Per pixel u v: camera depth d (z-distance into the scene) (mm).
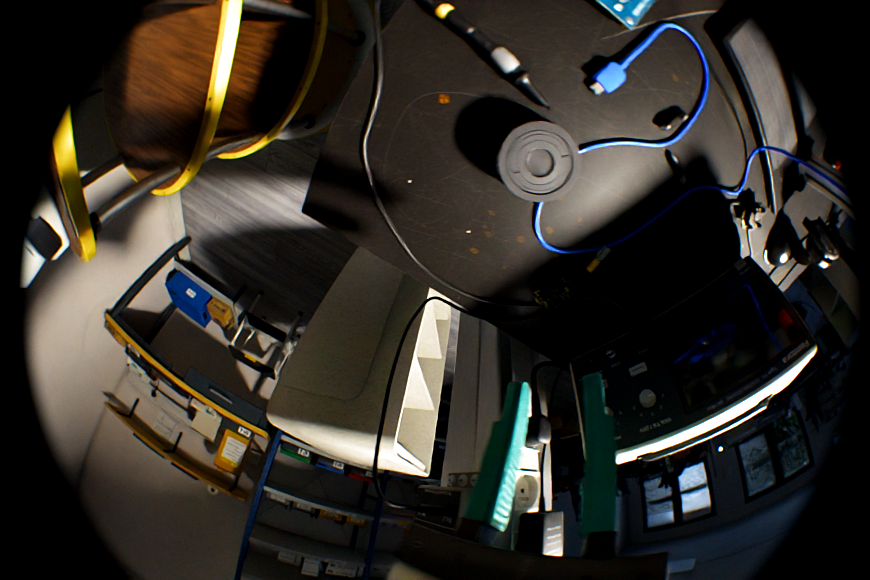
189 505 667
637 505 3193
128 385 738
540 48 96
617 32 69
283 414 477
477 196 188
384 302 728
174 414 936
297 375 553
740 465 1633
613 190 160
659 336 214
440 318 1342
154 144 170
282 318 1688
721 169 106
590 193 167
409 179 183
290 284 1386
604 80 96
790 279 129
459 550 65
